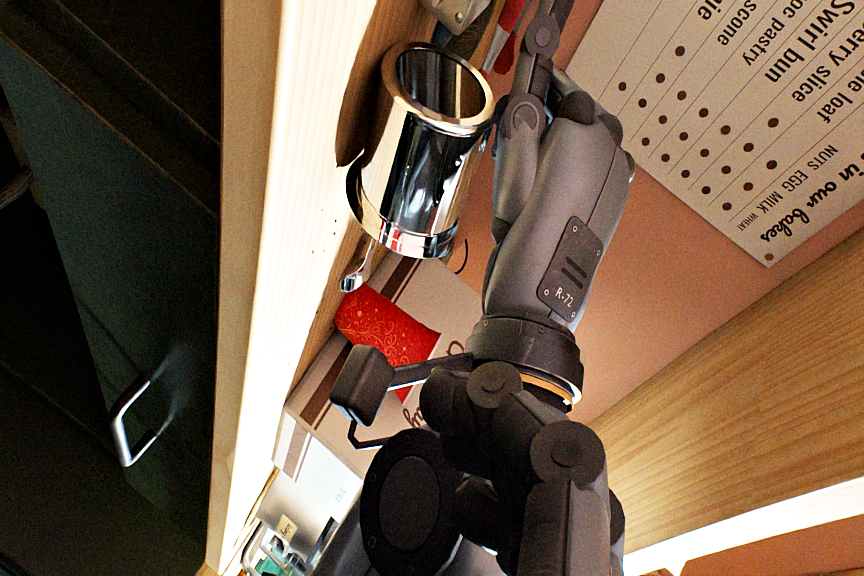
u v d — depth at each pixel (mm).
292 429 602
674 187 638
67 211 404
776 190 590
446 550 180
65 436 946
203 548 939
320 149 286
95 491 926
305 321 467
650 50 574
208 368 442
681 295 718
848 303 532
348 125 308
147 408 590
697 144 601
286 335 431
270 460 713
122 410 519
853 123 531
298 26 203
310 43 218
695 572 1021
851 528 793
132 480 833
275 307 361
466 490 172
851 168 551
